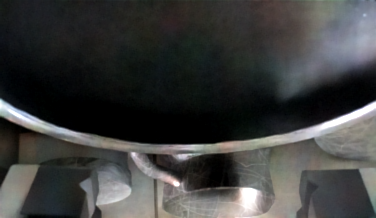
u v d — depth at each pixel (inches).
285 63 16.10
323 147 20.74
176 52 16.56
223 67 16.55
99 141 15.07
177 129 15.97
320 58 15.62
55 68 15.07
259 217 23.84
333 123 14.78
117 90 16.00
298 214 4.45
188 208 21.41
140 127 15.77
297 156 24.51
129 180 21.56
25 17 14.29
